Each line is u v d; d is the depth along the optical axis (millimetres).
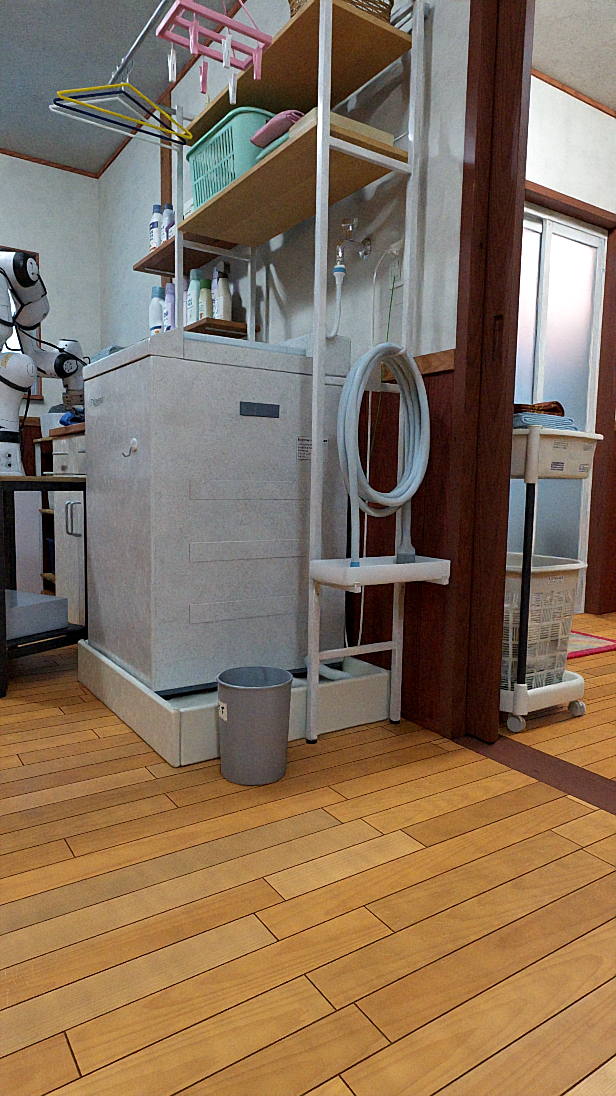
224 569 1806
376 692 1876
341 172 1833
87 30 2730
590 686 2273
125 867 1169
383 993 893
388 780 1524
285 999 879
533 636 1868
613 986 915
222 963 942
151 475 1674
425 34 1765
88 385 2075
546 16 2599
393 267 1887
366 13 1639
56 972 920
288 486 1890
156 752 1655
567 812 1394
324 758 1638
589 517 3549
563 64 2888
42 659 2475
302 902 1079
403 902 1084
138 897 1085
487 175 1651
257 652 1887
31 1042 808
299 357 1872
